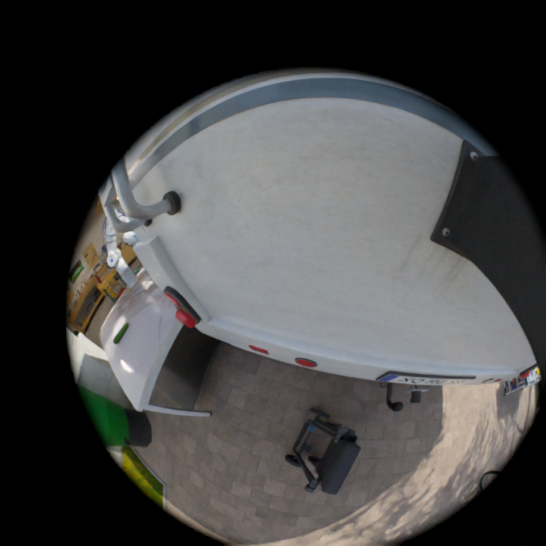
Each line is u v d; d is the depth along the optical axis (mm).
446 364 387
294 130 72
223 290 332
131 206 63
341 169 104
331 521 351
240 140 78
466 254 86
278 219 167
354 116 50
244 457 701
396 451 732
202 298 399
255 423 885
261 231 186
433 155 56
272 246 205
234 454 701
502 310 144
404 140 57
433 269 163
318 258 207
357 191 120
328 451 592
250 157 99
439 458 584
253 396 1012
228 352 1215
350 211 141
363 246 174
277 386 1077
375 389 1072
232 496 439
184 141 56
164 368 824
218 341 1033
